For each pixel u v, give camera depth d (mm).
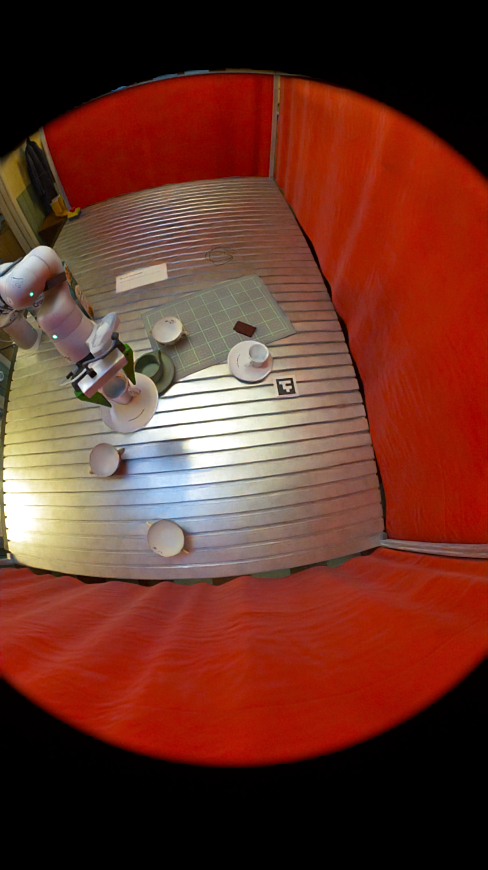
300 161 871
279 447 845
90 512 791
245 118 863
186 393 896
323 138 603
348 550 752
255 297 996
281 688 185
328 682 182
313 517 796
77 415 881
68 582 665
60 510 790
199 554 759
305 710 136
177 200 1227
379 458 811
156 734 101
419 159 279
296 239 1105
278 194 1237
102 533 773
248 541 769
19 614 323
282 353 932
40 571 1350
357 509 798
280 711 141
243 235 1112
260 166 1237
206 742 98
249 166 1231
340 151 553
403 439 665
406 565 511
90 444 853
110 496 806
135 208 1224
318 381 916
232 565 749
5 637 195
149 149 1005
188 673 235
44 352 973
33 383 922
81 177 1055
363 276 746
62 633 297
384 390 743
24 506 800
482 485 369
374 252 642
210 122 875
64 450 847
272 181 1292
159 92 569
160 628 403
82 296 882
